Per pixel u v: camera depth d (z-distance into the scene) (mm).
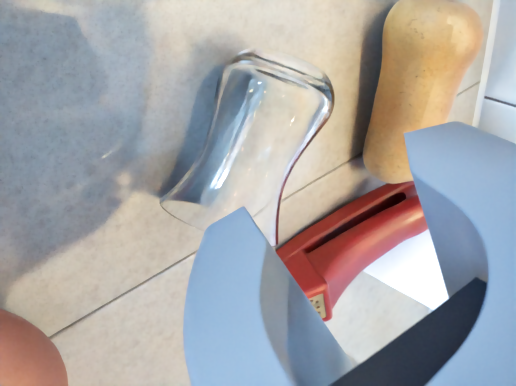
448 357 74
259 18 220
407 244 386
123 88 189
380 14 281
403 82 272
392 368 74
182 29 195
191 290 108
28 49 157
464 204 91
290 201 301
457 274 119
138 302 248
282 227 308
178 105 211
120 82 187
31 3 151
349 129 311
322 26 251
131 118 198
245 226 122
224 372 83
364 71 295
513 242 78
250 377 80
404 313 566
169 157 221
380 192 344
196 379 84
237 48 219
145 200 222
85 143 188
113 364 256
